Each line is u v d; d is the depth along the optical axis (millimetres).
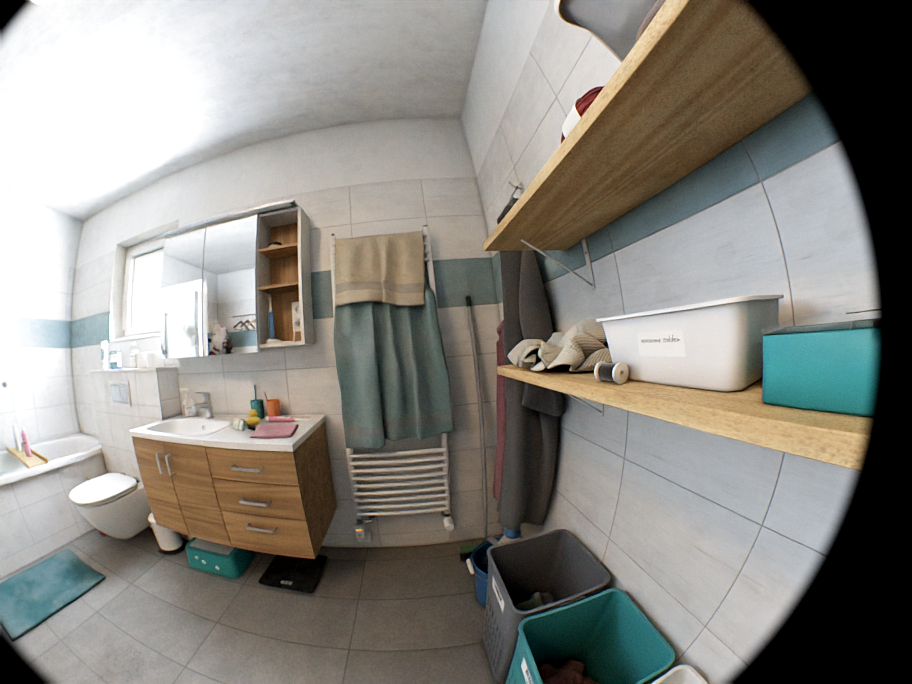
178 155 1358
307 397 1393
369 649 624
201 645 487
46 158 699
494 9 586
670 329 210
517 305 884
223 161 1494
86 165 1003
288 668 491
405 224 1413
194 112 1053
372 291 1265
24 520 428
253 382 1409
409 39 852
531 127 725
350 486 1361
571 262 699
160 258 1622
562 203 434
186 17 462
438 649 602
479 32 780
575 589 507
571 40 361
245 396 1408
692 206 264
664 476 348
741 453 178
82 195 1251
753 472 143
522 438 825
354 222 1425
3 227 670
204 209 1480
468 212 1402
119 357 1410
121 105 748
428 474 1254
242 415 1392
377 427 1210
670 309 201
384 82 1140
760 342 117
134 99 762
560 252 749
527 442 838
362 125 1459
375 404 1218
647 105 158
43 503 629
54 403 1242
